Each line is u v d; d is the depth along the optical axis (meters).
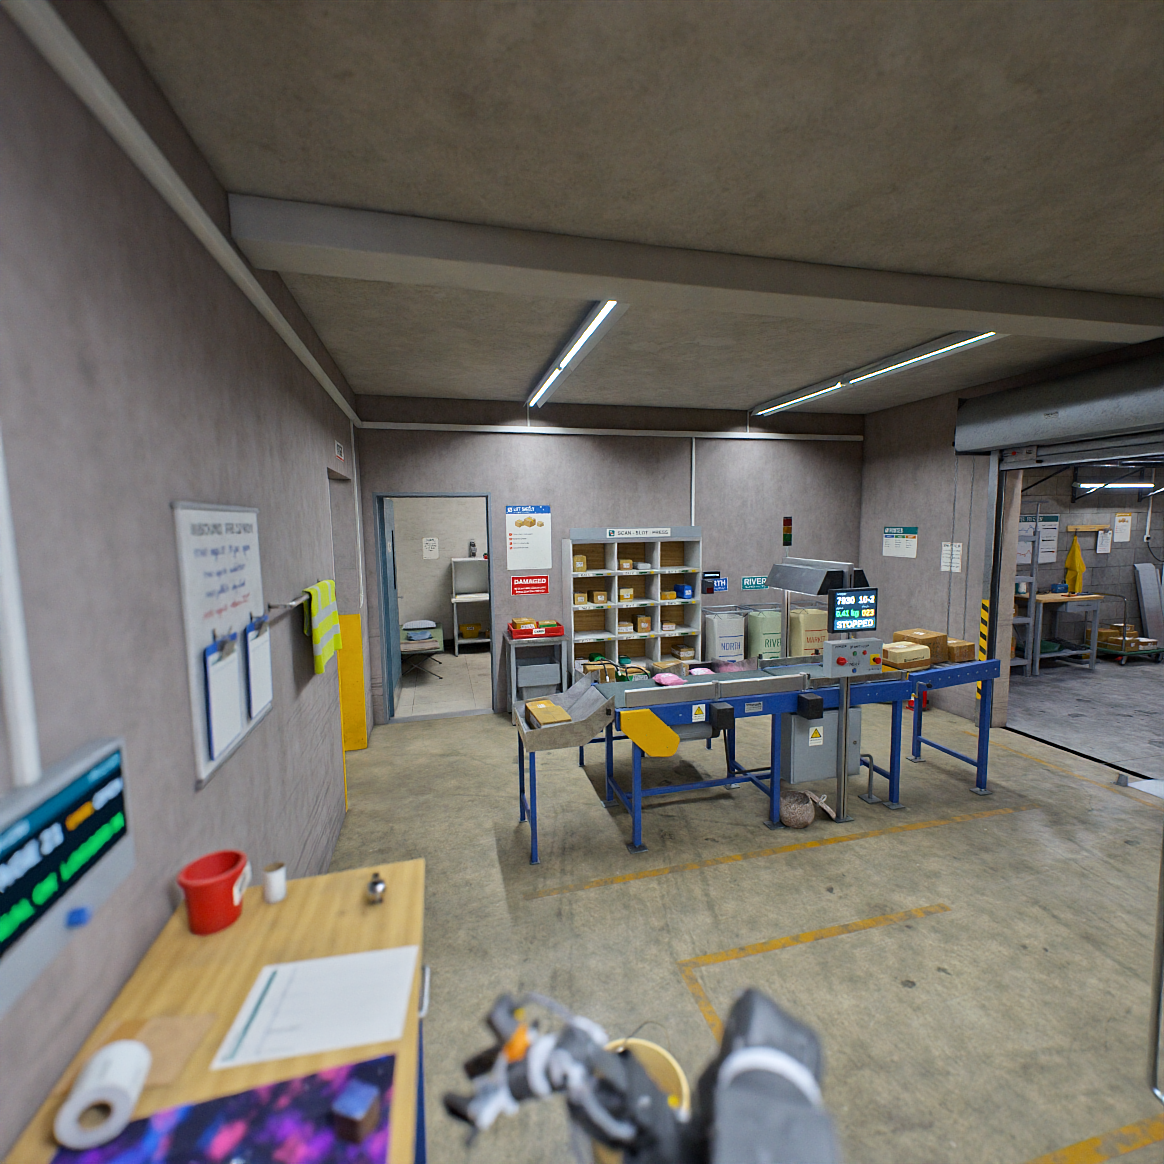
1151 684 5.998
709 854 3.044
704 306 2.541
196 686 1.441
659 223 2.098
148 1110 0.875
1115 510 7.101
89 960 1.014
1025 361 4.100
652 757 4.287
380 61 1.360
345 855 3.090
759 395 5.032
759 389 4.799
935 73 1.428
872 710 5.271
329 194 1.893
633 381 4.449
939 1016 2.063
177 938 1.228
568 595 5.135
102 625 1.081
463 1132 1.695
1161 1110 1.754
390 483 4.901
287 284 2.590
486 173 1.787
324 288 2.636
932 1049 1.938
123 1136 0.840
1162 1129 1.702
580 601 5.156
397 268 2.125
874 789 3.749
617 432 5.335
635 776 3.040
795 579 3.464
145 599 1.240
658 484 5.533
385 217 2.002
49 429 0.960
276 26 1.268
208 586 1.539
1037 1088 1.813
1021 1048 1.944
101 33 1.192
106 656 1.090
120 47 1.263
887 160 1.762
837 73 1.418
